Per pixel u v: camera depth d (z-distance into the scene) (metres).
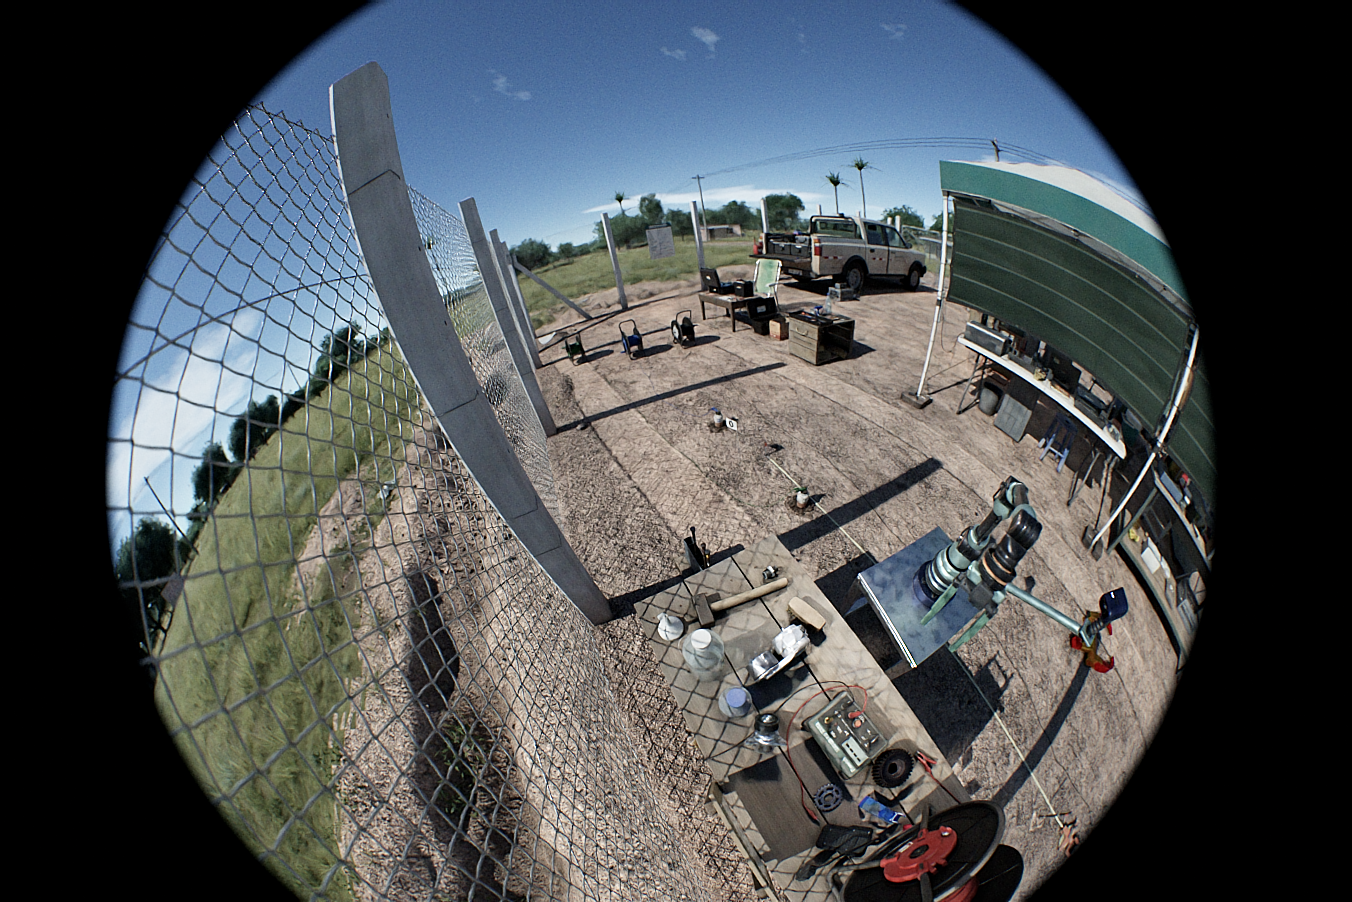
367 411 5.689
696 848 0.638
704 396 2.901
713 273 3.914
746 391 2.859
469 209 1.448
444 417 0.640
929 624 0.722
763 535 1.704
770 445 2.246
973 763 0.507
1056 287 0.667
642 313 5.719
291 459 5.368
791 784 0.453
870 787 0.383
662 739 1.027
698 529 1.817
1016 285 0.994
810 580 0.840
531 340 4.093
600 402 3.164
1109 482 0.930
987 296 1.281
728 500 1.937
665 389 3.127
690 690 0.681
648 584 1.608
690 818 0.748
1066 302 0.640
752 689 0.654
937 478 1.699
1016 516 0.260
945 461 1.787
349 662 1.273
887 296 5.419
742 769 0.509
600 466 2.395
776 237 5.703
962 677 0.832
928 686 0.882
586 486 2.255
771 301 3.951
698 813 0.761
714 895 0.447
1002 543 0.278
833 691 0.597
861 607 1.165
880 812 0.312
